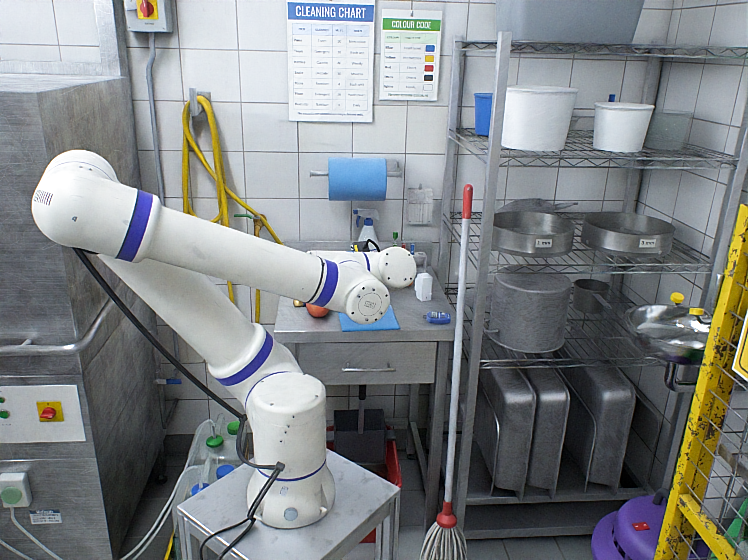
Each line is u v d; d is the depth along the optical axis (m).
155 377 2.276
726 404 1.023
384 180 2.093
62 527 1.807
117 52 1.995
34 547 1.825
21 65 2.011
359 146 2.267
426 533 2.218
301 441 1.253
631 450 2.484
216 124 2.198
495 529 2.193
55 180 0.993
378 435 2.339
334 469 1.484
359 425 2.297
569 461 2.624
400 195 2.345
